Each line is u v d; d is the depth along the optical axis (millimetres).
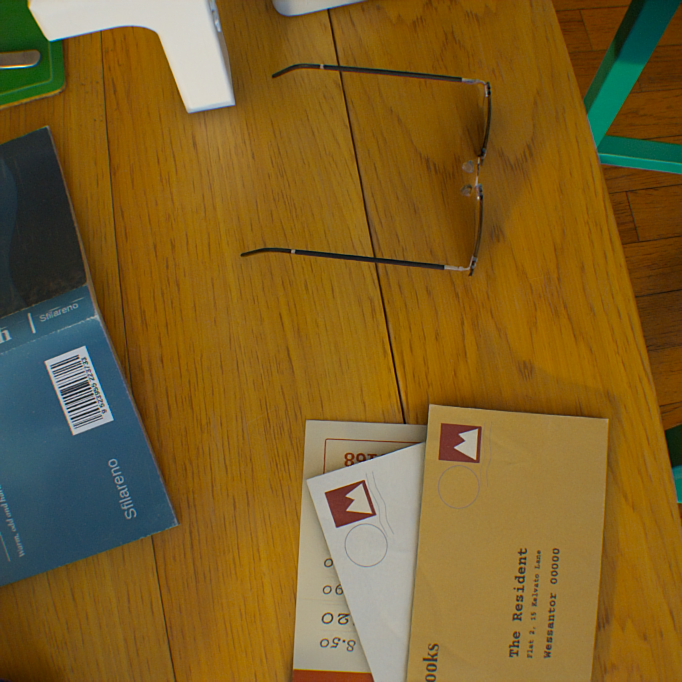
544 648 500
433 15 598
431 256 559
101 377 517
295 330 549
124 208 568
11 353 510
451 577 508
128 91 587
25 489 512
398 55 591
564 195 568
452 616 503
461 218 565
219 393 541
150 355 547
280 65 590
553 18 598
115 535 508
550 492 521
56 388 514
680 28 1423
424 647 499
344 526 516
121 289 556
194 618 511
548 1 601
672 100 1391
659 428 534
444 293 554
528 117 580
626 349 545
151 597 514
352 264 558
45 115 584
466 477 522
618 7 1431
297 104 583
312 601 513
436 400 539
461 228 563
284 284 556
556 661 499
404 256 559
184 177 572
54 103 586
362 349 546
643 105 1389
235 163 574
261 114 582
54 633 509
